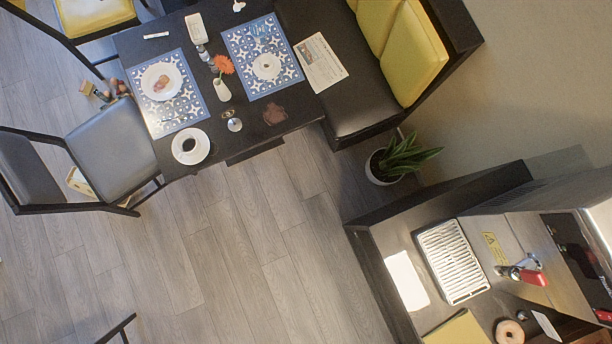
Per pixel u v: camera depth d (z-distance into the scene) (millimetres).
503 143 1195
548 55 890
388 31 1390
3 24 2198
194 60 1351
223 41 1366
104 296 1903
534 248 757
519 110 1062
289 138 2069
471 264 1034
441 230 1052
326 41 1690
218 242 1958
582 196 655
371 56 1677
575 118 890
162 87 1314
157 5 2226
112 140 1589
